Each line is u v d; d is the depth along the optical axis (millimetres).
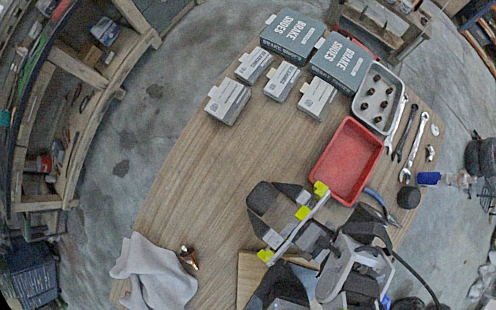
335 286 162
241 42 1301
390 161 397
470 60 1396
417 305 797
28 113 399
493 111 1313
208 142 397
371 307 146
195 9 1355
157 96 1239
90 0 720
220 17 1338
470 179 217
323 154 367
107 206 1118
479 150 1033
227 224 375
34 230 681
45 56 379
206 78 1259
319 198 317
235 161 393
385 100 393
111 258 1053
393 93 419
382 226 213
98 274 1010
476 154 1050
